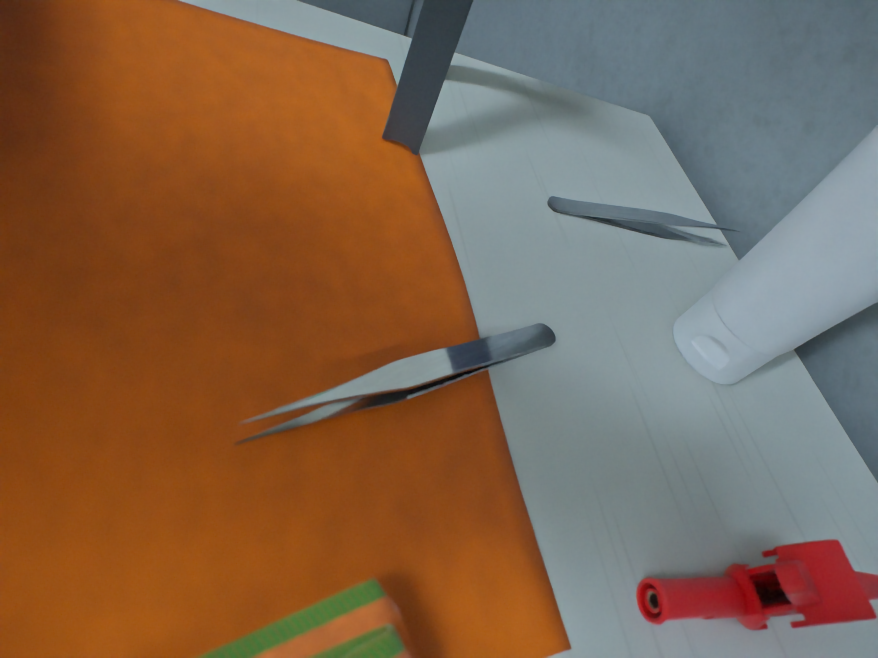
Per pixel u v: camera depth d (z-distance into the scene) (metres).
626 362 0.206
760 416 0.221
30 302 0.130
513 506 0.151
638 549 0.160
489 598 0.133
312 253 0.174
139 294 0.143
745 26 0.310
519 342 0.183
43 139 0.158
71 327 0.131
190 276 0.152
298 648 0.103
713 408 0.212
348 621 0.107
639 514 0.168
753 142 0.301
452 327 0.180
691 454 0.192
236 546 0.118
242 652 0.100
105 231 0.149
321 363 0.153
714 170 0.325
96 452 0.118
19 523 0.106
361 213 0.194
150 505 0.116
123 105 0.178
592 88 0.443
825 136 0.265
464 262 0.202
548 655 0.131
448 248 0.202
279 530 0.123
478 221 0.220
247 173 0.183
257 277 0.161
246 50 0.222
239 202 0.174
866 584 0.159
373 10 0.930
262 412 0.138
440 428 0.156
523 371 0.182
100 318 0.135
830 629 0.172
